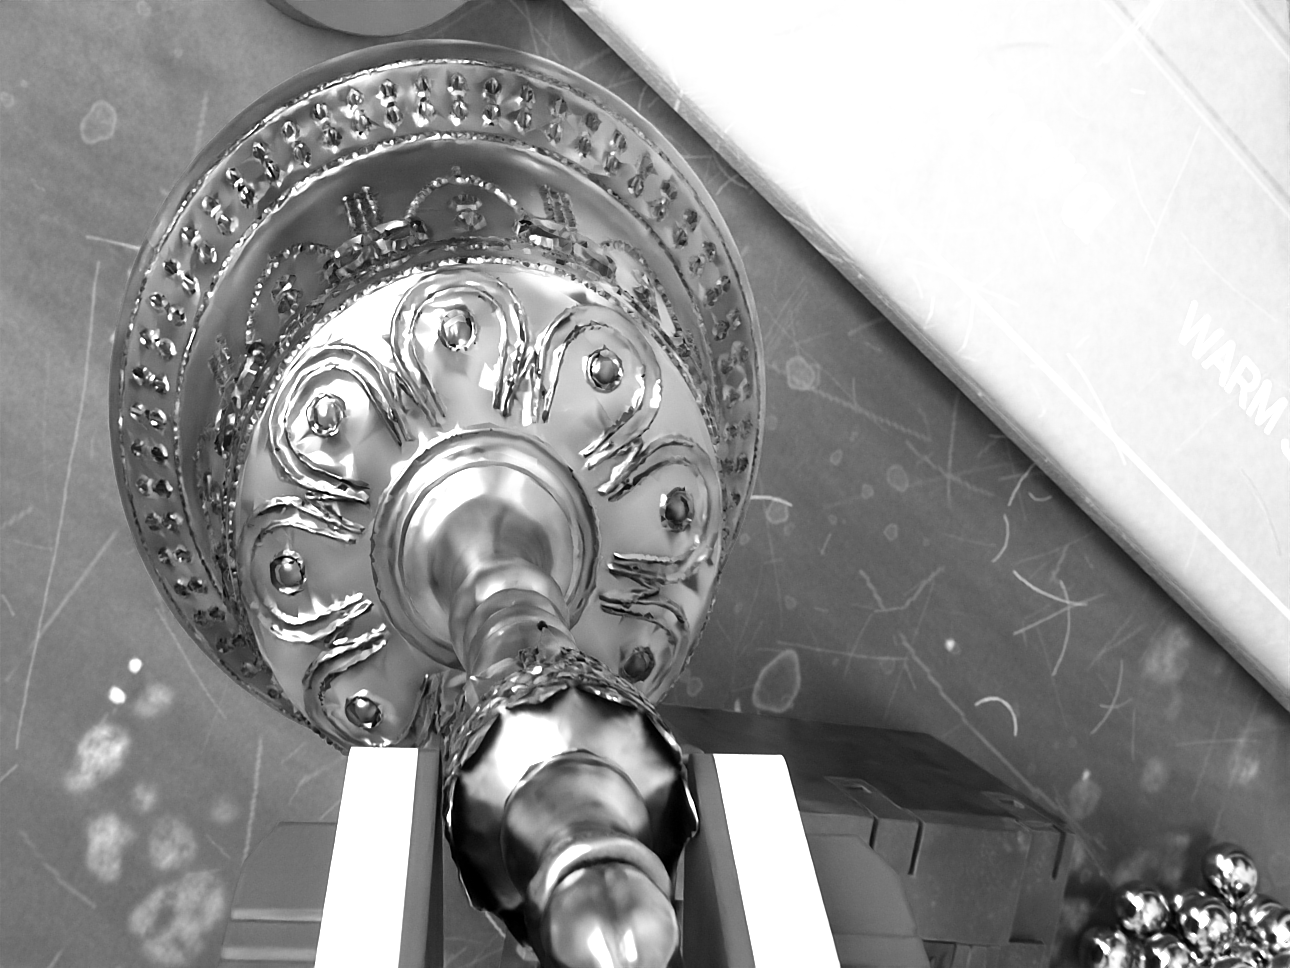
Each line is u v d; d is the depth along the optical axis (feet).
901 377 1.322
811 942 0.365
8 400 1.094
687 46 1.172
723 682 1.296
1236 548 1.383
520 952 1.128
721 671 1.294
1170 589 1.394
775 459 1.291
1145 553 1.375
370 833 0.404
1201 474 1.363
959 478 1.350
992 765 1.390
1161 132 1.315
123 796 1.147
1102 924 1.426
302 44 1.135
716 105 1.190
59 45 1.082
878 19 1.220
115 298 1.111
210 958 1.180
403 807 0.413
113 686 1.137
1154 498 1.349
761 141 1.202
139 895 1.158
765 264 1.271
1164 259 1.328
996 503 1.364
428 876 0.388
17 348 1.093
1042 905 1.212
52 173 1.089
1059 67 1.277
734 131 1.200
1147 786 1.447
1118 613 1.418
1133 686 1.431
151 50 1.102
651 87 1.224
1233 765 1.478
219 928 1.180
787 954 0.362
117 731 1.141
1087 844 1.432
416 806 0.414
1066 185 1.290
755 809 0.411
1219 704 1.465
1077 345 1.309
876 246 1.241
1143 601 1.425
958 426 1.344
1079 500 1.353
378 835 0.403
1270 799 1.496
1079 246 1.300
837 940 0.388
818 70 1.208
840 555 1.320
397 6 1.102
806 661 1.319
